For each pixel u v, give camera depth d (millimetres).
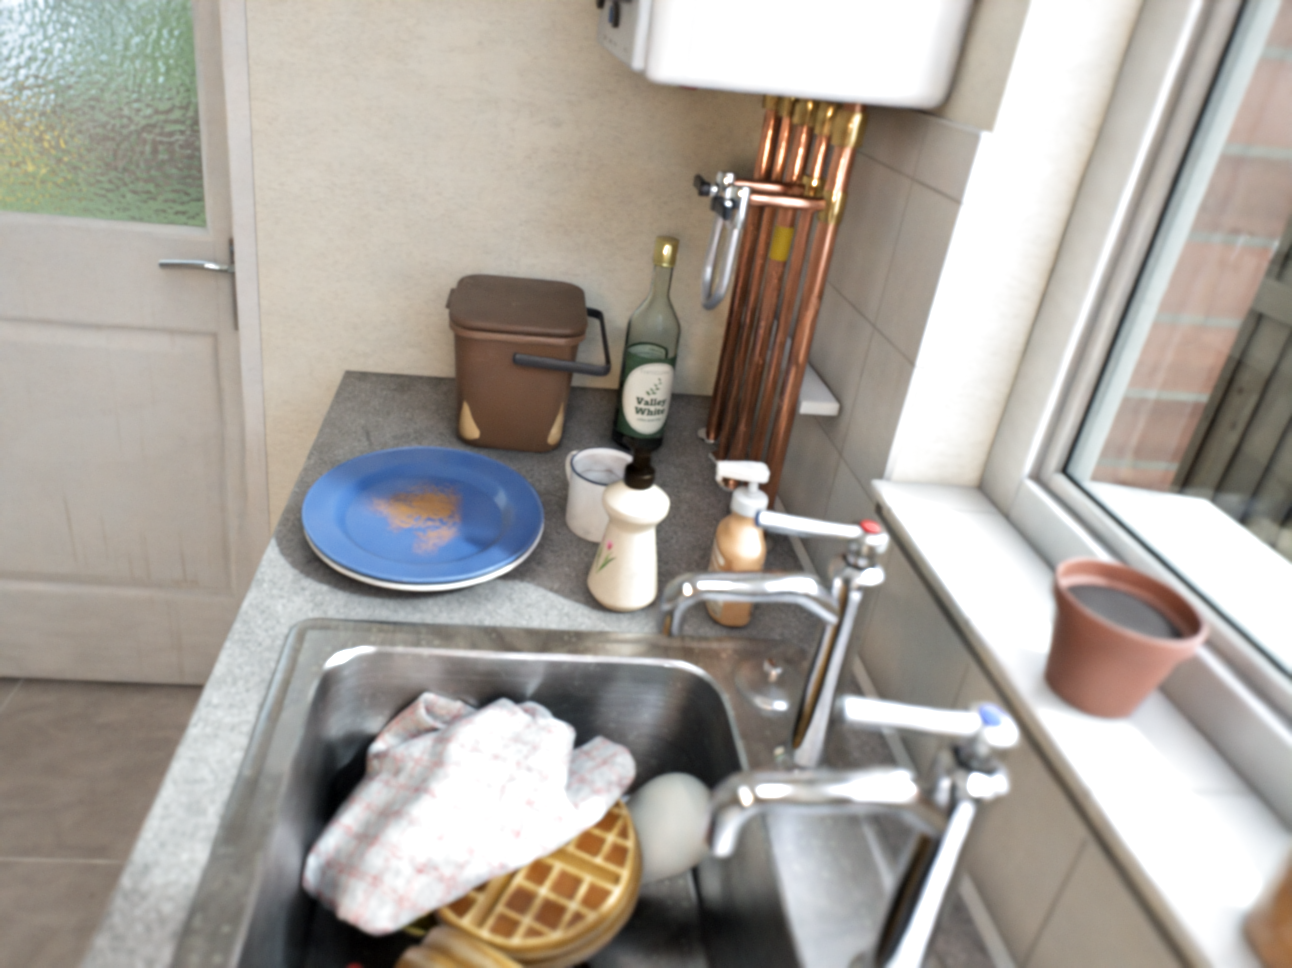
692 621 890
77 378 1602
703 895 780
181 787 657
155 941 554
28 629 1826
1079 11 666
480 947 568
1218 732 550
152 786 1674
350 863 687
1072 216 726
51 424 1638
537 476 1121
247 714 726
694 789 755
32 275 1515
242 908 576
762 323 1049
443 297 1317
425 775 736
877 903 624
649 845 735
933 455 824
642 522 843
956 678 683
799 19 730
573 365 1090
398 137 1217
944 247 748
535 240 1287
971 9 739
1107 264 691
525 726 773
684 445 1238
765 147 1092
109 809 1621
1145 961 478
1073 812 541
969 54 746
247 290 1299
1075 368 728
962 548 733
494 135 1222
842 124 827
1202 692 564
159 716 1827
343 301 1313
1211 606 588
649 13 734
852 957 586
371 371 1362
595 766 748
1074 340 717
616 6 855
